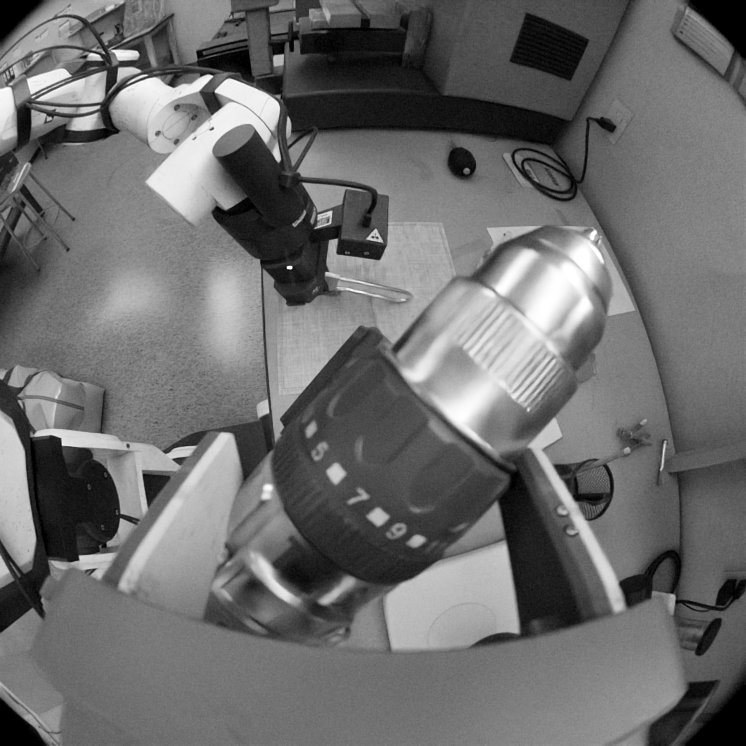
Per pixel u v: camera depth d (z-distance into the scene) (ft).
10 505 0.434
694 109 0.777
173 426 4.204
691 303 1.459
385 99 1.873
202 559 0.235
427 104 1.933
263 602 0.247
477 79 1.644
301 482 0.251
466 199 2.007
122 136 6.056
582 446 1.592
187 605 0.197
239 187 0.817
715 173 0.900
